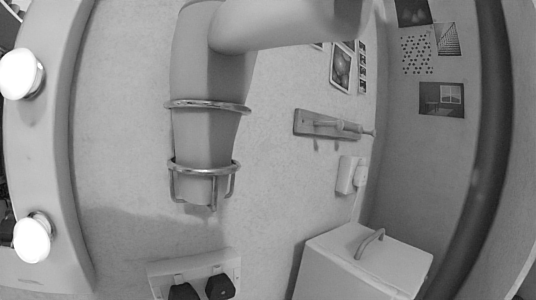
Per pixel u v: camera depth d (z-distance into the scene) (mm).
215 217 269
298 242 405
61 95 104
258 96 282
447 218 428
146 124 193
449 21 360
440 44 415
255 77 273
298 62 319
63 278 97
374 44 507
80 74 129
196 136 148
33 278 64
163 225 221
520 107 166
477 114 350
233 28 77
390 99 608
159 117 202
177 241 236
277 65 293
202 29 122
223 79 139
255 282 345
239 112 168
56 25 71
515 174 185
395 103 593
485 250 246
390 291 201
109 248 173
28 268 62
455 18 338
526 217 105
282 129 321
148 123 194
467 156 386
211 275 239
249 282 335
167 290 197
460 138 405
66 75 105
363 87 471
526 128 142
